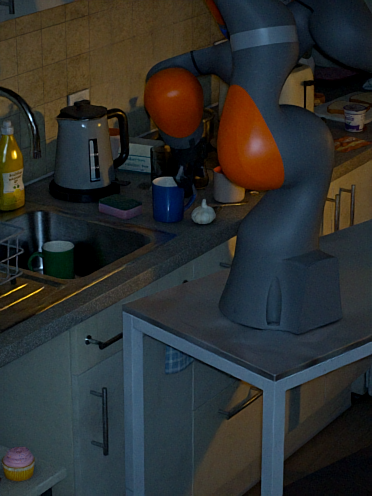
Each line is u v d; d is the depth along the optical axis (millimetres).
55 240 3695
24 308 3122
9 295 3203
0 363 2944
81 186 3742
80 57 3960
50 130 3916
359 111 4287
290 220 3009
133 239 3559
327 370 2953
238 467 3970
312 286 2996
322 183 3008
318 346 2966
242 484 4154
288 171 2947
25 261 3695
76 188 3746
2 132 3628
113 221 3611
